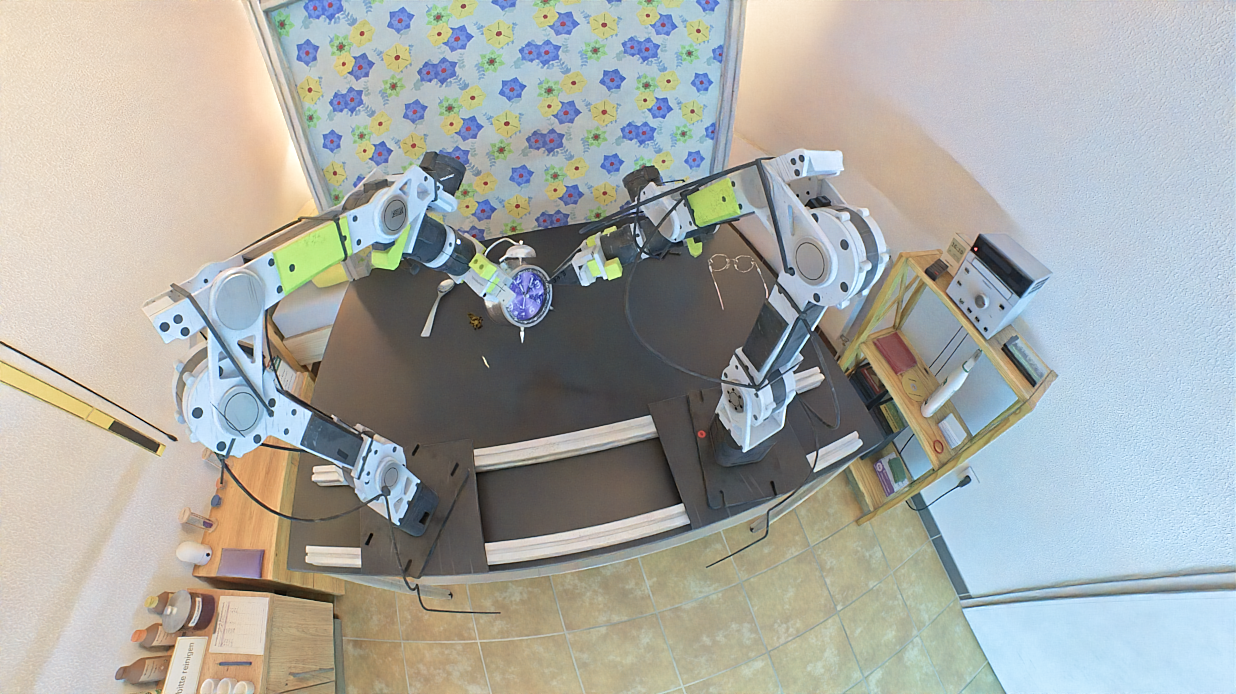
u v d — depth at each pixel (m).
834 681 0.687
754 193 0.299
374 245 0.321
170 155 0.555
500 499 0.526
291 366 1.331
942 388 0.791
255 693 0.334
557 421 0.629
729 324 0.790
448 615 0.899
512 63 0.668
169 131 0.534
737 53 0.721
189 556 0.452
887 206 1.123
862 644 0.760
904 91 0.820
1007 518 0.646
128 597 0.293
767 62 1.490
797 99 1.410
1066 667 0.348
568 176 0.947
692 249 0.540
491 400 0.654
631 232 0.545
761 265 0.943
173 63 0.490
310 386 1.073
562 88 0.754
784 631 0.861
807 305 0.315
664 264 0.931
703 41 0.714
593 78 0.752
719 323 0.792
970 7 0.459
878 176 1.118
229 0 0.626
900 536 1.029
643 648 0.868
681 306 0.826
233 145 0.848
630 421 0.597
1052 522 0.493
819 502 1.202
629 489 0.546
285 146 1.244
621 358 0.725
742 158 1.935
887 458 1.119
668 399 0.619
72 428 0.284
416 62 0.583
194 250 0.703
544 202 0.987
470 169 0.847
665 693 0.744
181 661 0.299
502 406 0.646
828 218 0.244
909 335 1.150
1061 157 0.408
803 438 0.597
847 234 0.235
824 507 1.184
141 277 0.492
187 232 0.665
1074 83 0.323
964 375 0.718
